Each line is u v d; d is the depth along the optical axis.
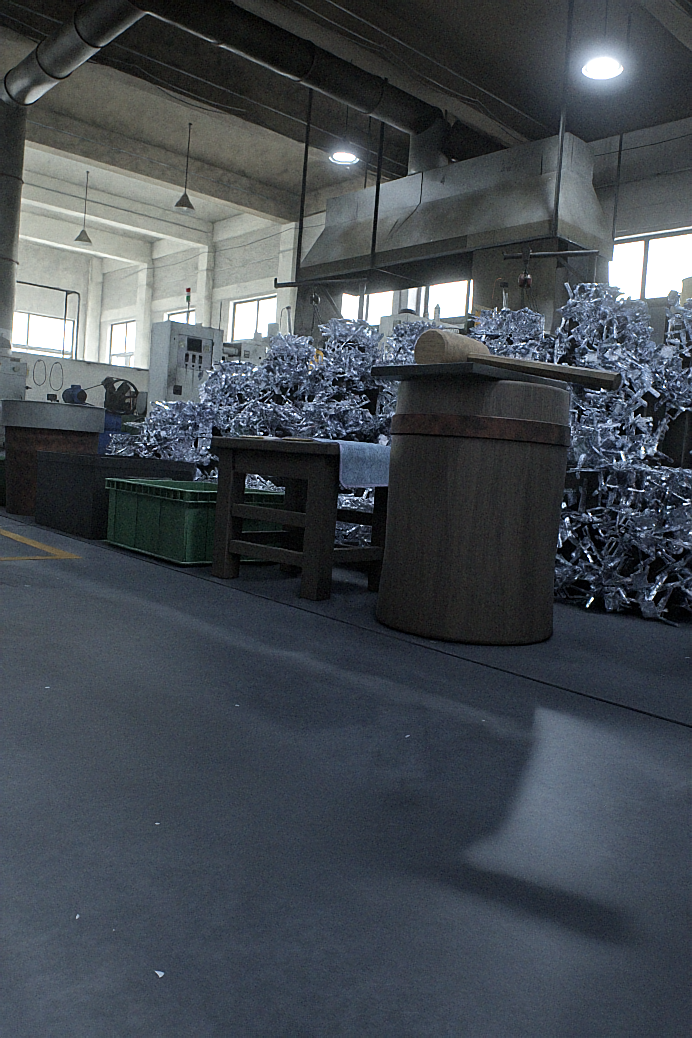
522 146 9.841
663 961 0.429
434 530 1.201
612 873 0.527
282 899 0.469
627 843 0.572
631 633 1.368
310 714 0.816
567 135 9.354
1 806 0.555
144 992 0.375
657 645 1.282
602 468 1.631
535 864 0.533
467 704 0.890
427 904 0.475
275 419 2.508
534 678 1.023
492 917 0.465
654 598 1.534
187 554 1.733
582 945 0.441
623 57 10.775
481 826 0.586
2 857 0.487
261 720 0.786
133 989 0.377
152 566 1.714
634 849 0.563
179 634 1.117
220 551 1.630
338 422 2.269
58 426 2.524
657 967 0.423
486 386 1.167
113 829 0.538
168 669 0.938
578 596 1.652
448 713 0.853
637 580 1.502
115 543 1.957
